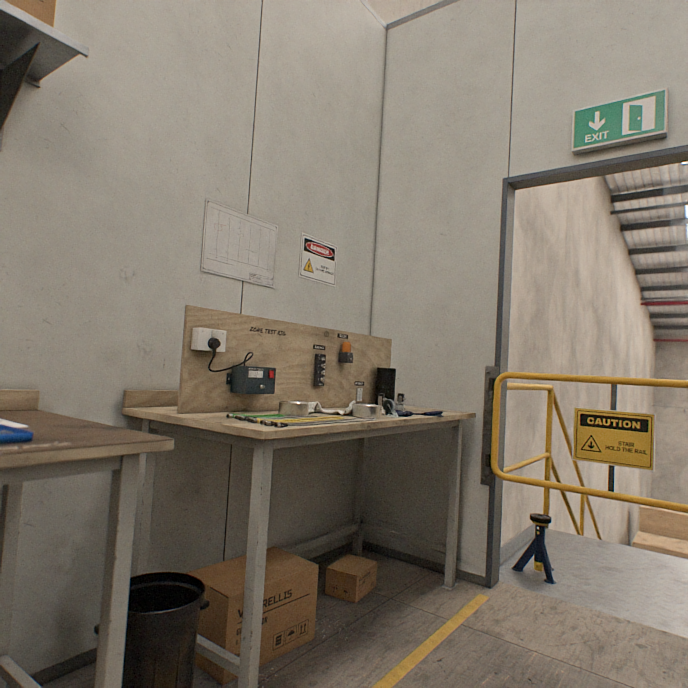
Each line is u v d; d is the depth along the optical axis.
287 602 1.818
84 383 1.654
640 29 2.280
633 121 2.221
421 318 2.826
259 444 1.417
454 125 2.796
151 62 1.830
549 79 2.505
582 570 2.802
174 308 1.926
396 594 2.356
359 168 2.909
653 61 2.239
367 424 1.739
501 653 1.901
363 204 2.948
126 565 1.081
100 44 1.678
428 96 2.909
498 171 2.625
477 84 2.733
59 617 1.602
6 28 1.290
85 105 1.641
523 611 2.259
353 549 2.810
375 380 2.592
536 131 2.524
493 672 1.774
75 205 1.621
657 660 1.916
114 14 1.715
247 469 2.244
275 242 2.358
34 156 1.521
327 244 2.675
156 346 1.866
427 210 2.856
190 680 1.309
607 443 2.202
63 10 1.581
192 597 1.415
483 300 2.620
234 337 1.823
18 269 1.491
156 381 1.868
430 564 2.681
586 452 2.249
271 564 1.913
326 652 1.838
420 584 2.485
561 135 2.450
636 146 2.253
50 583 1.579
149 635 1.222
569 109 2.437
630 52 2.297
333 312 2.733
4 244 1.461
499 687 1.690
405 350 2.871
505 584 2.546
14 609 1.498
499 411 2.494
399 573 2.607
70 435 1.073
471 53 2.769
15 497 1.409
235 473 2.187
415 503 2.761
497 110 2.654
